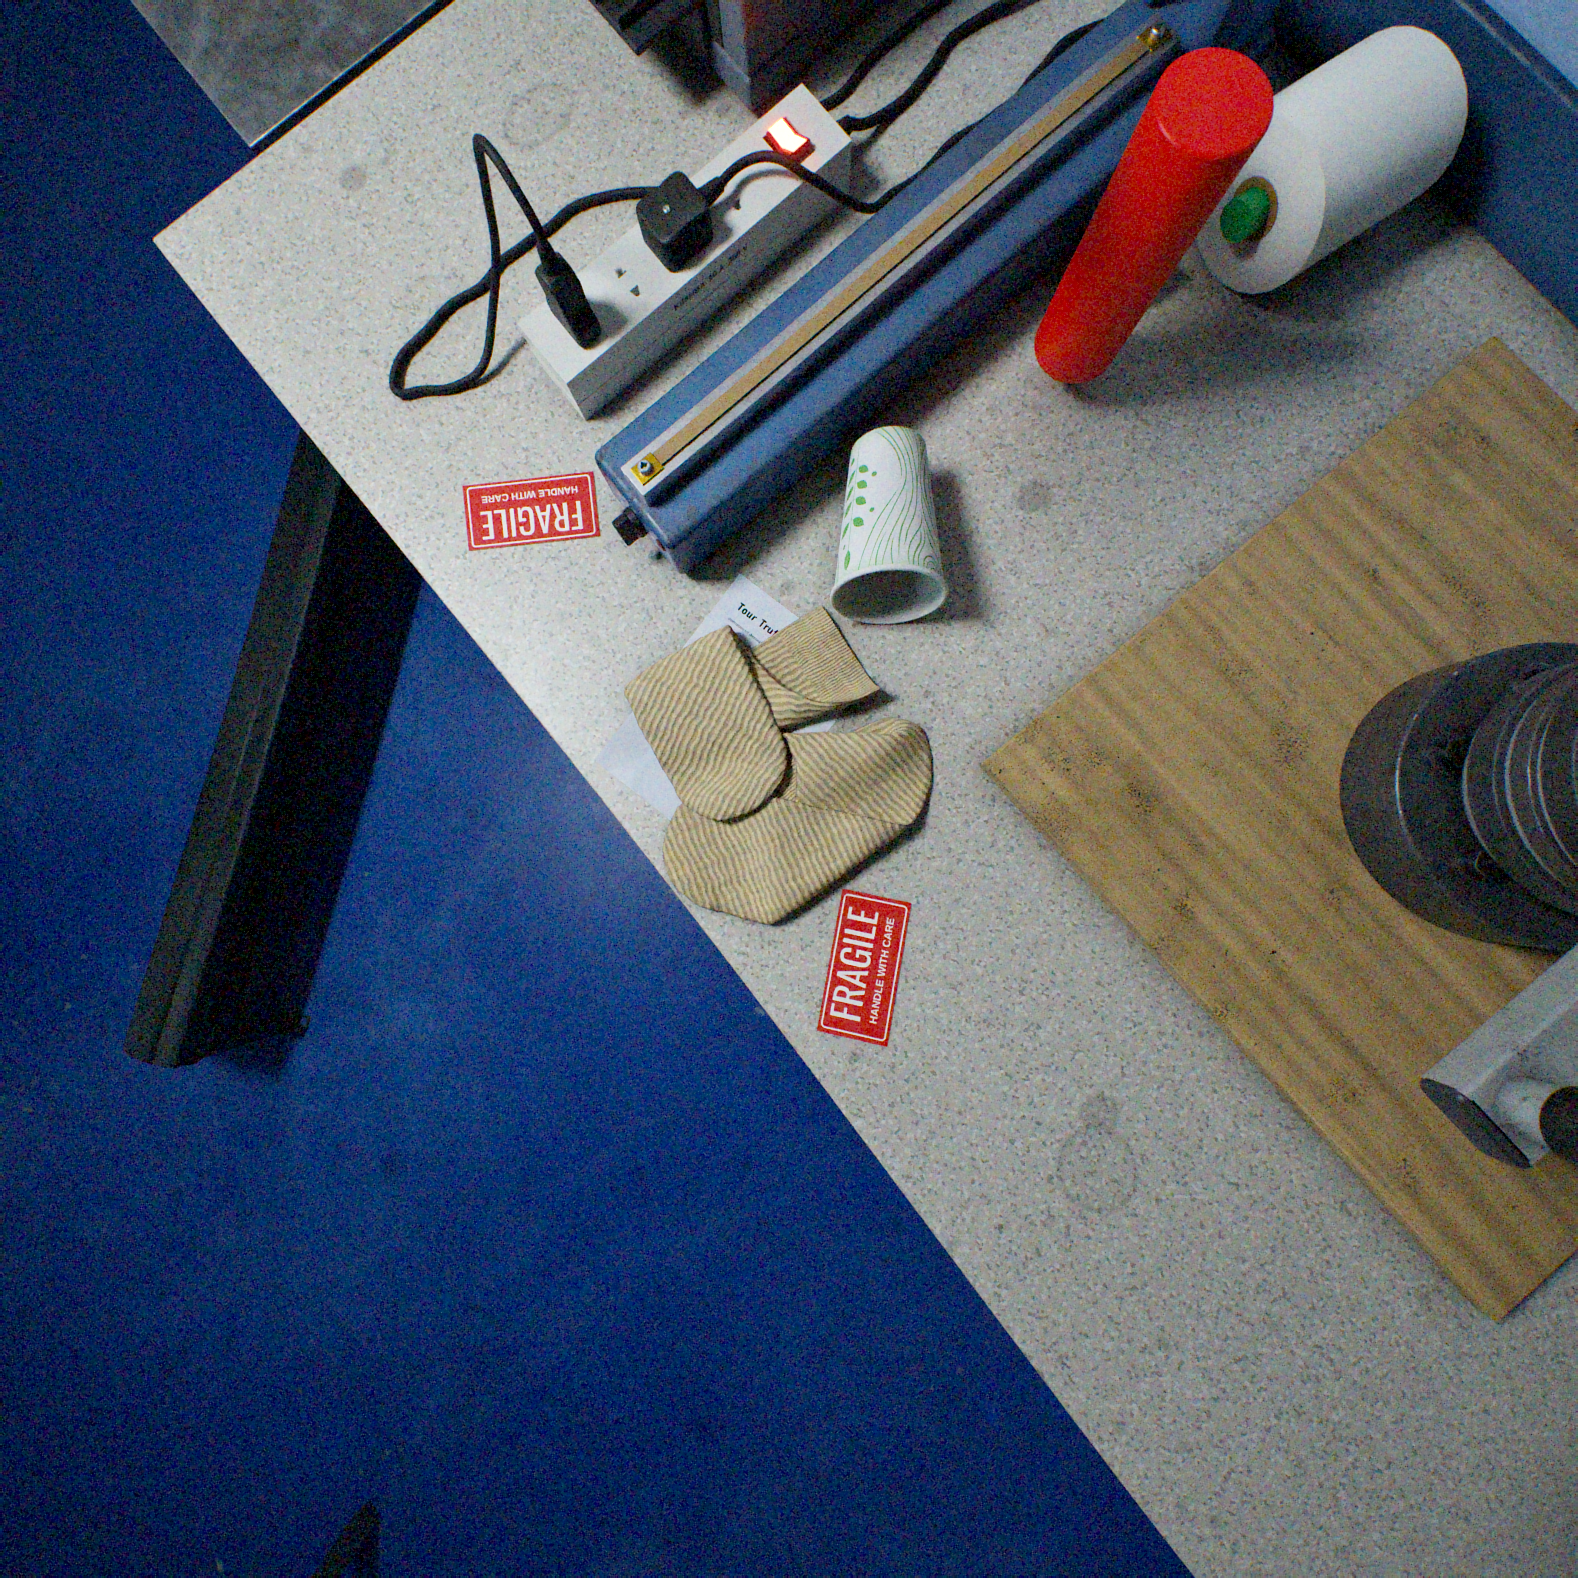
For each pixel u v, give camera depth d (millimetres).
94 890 1388
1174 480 529
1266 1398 473
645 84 576
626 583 542
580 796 1362
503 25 586
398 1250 1303
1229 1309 478
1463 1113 336
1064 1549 1214
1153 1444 473
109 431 1471
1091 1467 1222
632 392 555
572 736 533
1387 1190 464
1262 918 481
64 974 1376
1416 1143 465
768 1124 1292
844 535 486
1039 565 528
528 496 550
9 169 1537
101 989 1370
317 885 1370
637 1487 1251
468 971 1342
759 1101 1296
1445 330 529
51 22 1570
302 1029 1334
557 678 537
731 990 1316
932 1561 1221
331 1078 1336
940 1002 503
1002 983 502
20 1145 1351
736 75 546
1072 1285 483
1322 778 488
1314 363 532
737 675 508
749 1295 1268
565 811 1361
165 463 1460
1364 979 475
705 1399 1258
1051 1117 493
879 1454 1238
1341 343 532
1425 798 440
